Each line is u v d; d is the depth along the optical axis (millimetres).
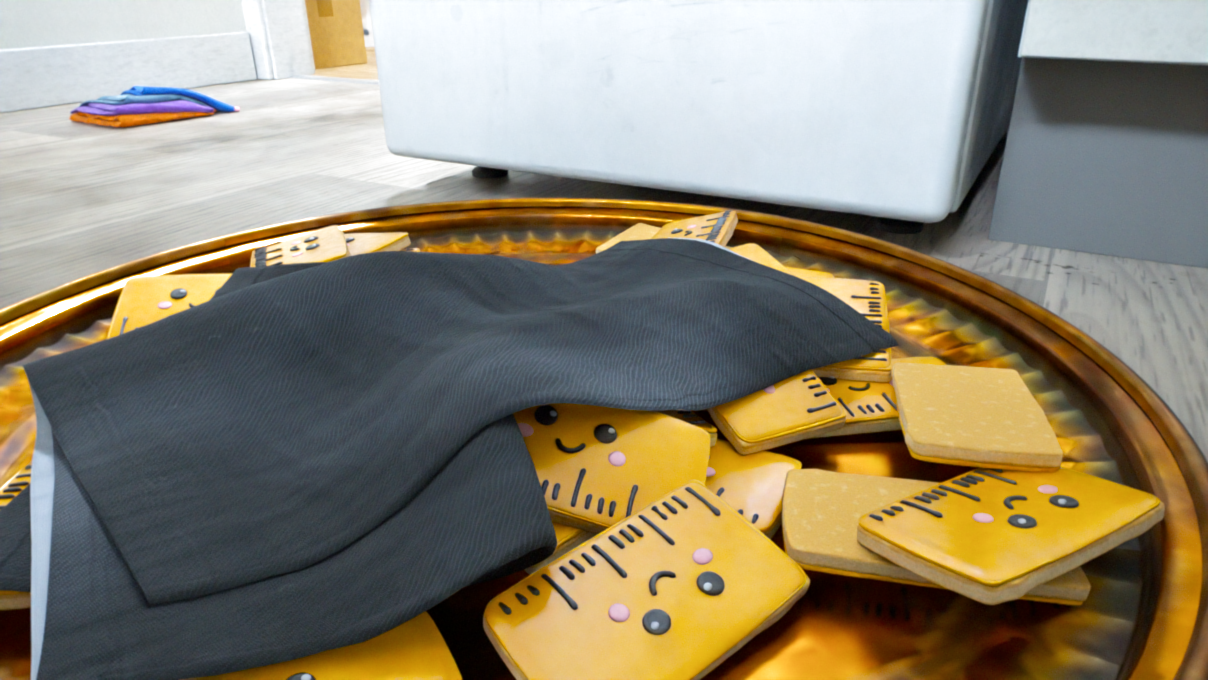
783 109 619
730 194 668
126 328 473
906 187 598
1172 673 228
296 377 384
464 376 324
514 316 403
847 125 601
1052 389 420
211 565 276
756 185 652
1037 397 414
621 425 334
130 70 1485
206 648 237
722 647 257
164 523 294
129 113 1187
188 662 231
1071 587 274
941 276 525
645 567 278
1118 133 616
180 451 332
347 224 634
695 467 327
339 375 386
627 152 696
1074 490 303
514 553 253
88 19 1419
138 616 254
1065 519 281
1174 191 613
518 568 275
